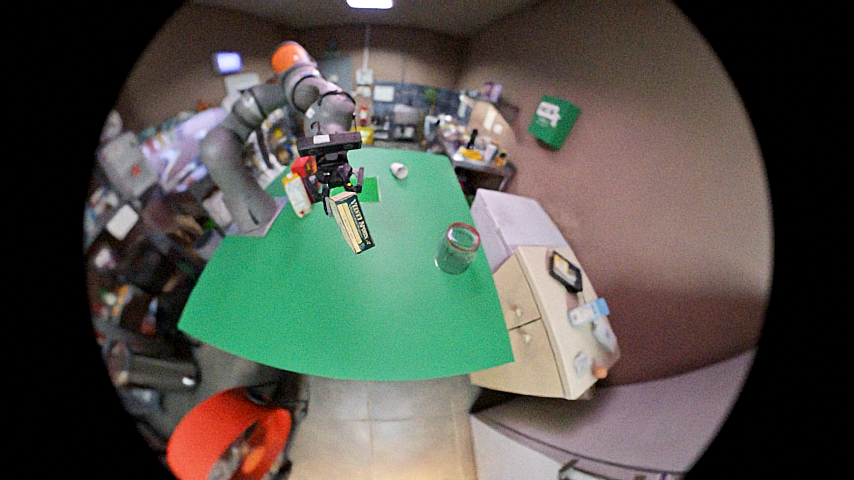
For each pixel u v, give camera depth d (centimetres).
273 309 38.3
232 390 31.4
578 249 86.2
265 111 32.9
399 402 84.5
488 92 137.9
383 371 36.5
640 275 45.7
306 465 38.9
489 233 94.9
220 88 71.1
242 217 46.8
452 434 73.2
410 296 52.3
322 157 27.4
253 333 31.6
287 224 59.9
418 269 59.3
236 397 30.0
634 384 32.8
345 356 36.7
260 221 54.5
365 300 48.4
